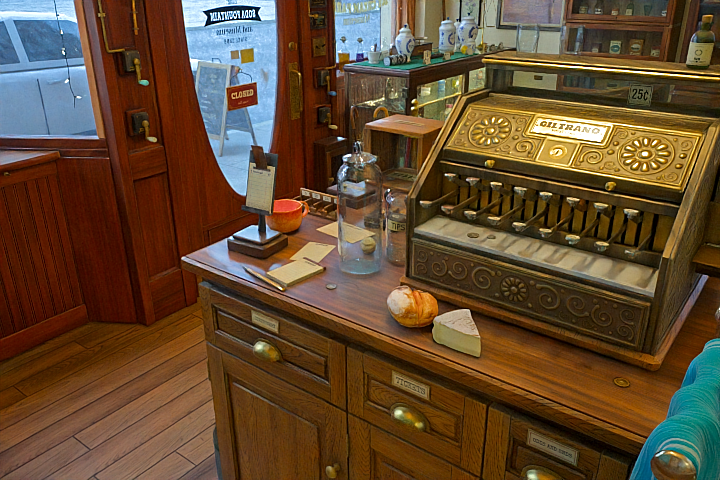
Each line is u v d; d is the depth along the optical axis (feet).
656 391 3.431
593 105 4.315
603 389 3.451
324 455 4.944
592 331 3.709
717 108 4.146
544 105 4.438
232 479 5.941
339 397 4.551
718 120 3.763
